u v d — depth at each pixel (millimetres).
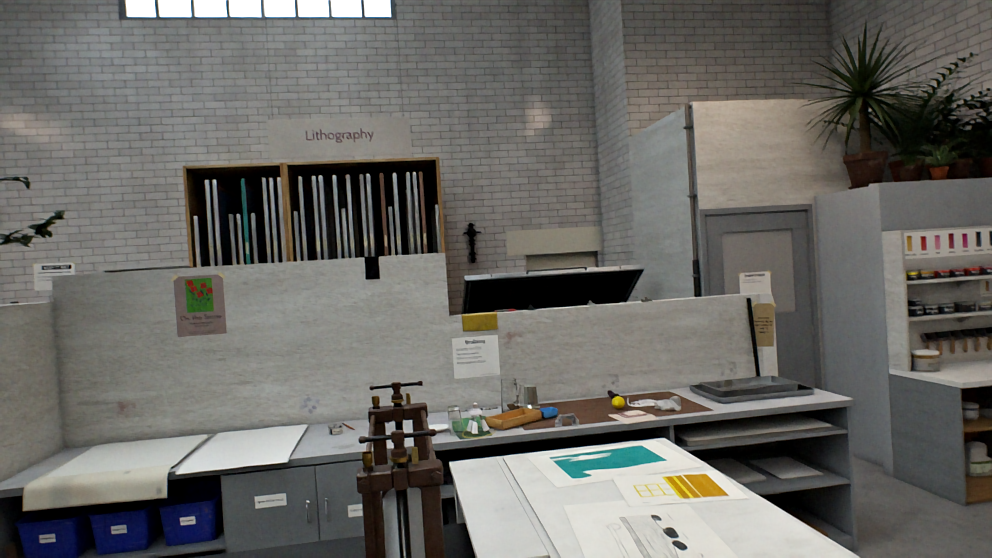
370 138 3993
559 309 4254
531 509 2071
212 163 7483
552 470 2422
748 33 7362
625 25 7125
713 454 4424
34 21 7168
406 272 4091
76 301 3784
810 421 3897
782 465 4100
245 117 7537
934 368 4675
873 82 5330
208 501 3268
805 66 7481
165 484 3136
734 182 5684
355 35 7730
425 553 1669
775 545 1698
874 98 5394
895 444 4911
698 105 5623
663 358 4375
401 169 7311
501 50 8016
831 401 3750
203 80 7458
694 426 3950
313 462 3282
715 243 5662
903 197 4941
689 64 7250
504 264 8047
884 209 4915
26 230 7175
